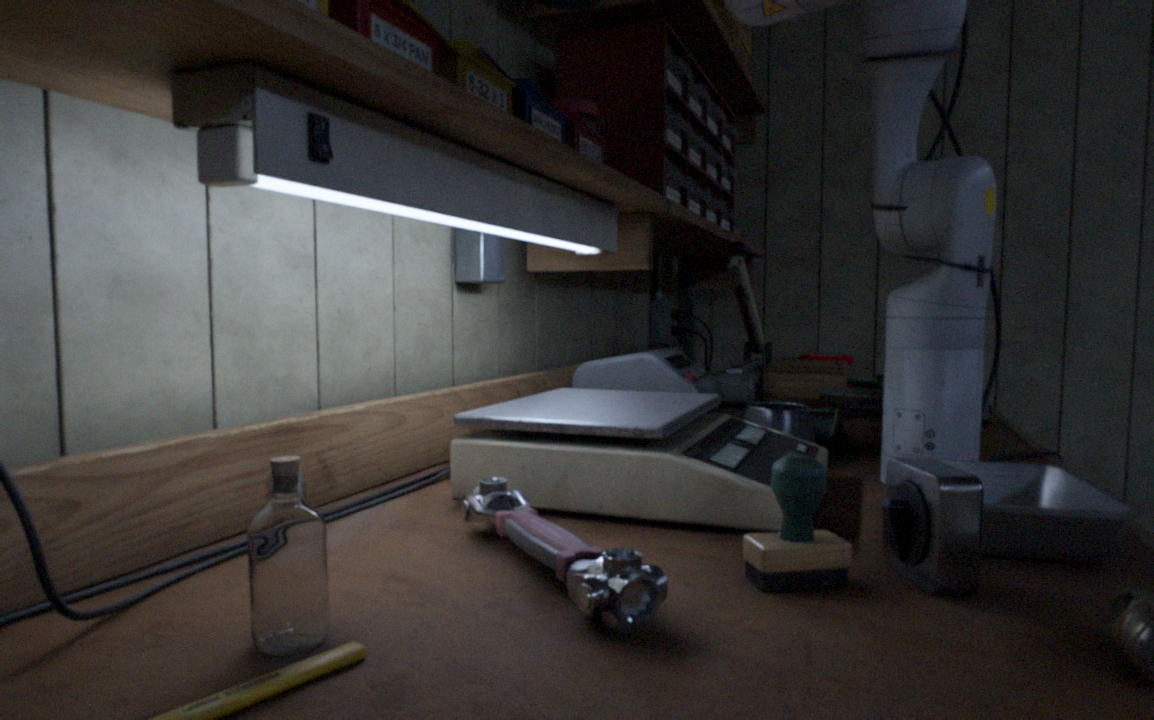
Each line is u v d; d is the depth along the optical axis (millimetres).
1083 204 1796
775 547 492
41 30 375
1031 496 689
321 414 708
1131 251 1769
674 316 1909
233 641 419
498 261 1049
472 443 697
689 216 1204
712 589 500
